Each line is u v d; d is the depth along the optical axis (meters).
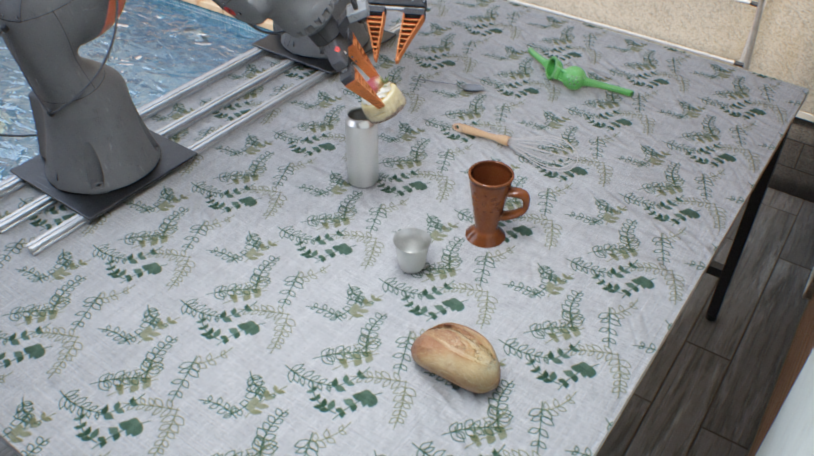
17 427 1.115
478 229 1.441
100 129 1.472
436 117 1.806
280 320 1.292
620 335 1.271
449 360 1.138
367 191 1.577
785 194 3.018
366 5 1.227
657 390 2.253
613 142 1.729
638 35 2.629
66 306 1.312
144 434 1.110
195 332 1.268
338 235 1.467
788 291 2.585
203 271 1.384
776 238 2.805
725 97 1.897
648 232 1.481
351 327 1.281
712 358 2.350
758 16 2.285
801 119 2.829
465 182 1.604
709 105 1.865
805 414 0.947
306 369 1.209
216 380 1.190
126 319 1.289
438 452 1.092
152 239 1.453
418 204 1.544
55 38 1.327
